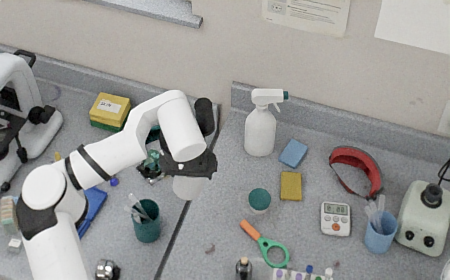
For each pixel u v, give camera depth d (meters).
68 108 2.088
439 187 1.587
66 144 1.986
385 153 1.818
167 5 1.792
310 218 1.674
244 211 1.689
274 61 1.777
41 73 2.157
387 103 1.734
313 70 1.748
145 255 1.727
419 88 1.661
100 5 1.871
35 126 1.987
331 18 1.607
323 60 1.712
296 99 1.831
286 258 1.585
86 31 1.970
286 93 1.674
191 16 1.760
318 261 1.590
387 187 1.739
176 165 1.289
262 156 1.812
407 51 1.596
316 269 1.575
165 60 1.932
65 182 1.151
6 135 1.786
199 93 1.978
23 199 1.148
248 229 1.637
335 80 1.745
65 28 1.995
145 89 2.021
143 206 1.758
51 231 1.114
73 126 2.036
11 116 1.833
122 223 1.795
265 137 1.753
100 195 1.844
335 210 1.671
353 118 1.786
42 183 1.147
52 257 1.085
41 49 2.108
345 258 1.595
